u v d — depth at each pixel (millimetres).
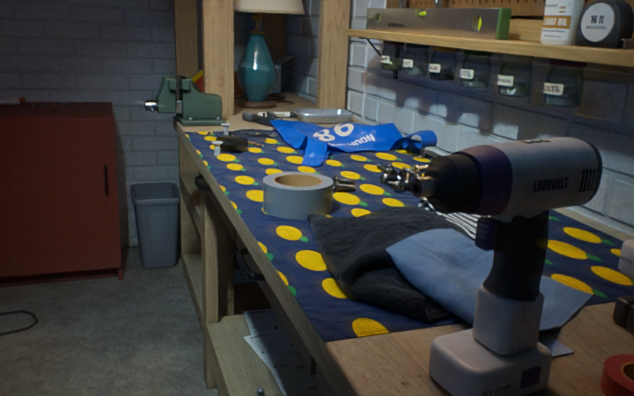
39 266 2598
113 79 2872
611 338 615
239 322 1921
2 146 2415
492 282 505
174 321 2405
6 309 2446
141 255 2854
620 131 969
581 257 826
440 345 517
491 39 1123
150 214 2774
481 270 745
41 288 2638
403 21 1444
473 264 747
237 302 2283
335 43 1935
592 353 585
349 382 524
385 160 1347
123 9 2804
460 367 490
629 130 953
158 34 2880
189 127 1634
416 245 724
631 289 731
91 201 2590
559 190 466
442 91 1461
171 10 2873
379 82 1793
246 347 1779
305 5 2399
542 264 498
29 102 2747
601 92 995
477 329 522
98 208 2608
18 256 2558
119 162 2992
